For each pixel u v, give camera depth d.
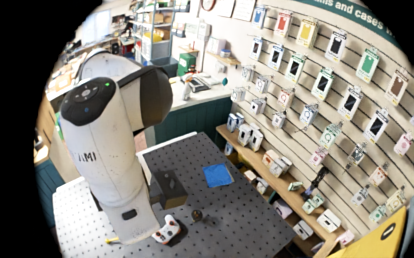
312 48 0.926
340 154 1.056
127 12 4.081
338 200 1.163
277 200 1.526
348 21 0.636
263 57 1.266
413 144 0.587
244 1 1.123
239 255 0.791
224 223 0.904
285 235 0.901
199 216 0.848
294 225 1.510
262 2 1.007
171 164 1.107
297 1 0.801
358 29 0.616
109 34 4.050
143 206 0.209
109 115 0.131
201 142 1.290
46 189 0.839
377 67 0.646
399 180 0.713
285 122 1.354
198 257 0.749
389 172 0.771
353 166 0.995
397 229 0.232
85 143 0.120
